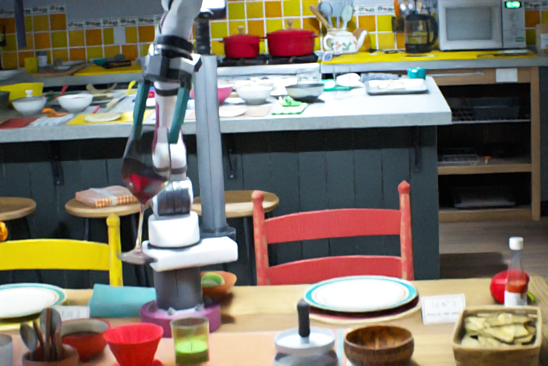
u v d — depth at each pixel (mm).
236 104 4537
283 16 6804
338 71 6158
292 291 2665
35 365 1916
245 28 6833
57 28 6910
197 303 2401
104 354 2284
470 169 6245
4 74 6751
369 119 4115
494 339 2151
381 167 4483
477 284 2634
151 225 2367
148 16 6858
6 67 6982
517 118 6824
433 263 4546
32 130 4210
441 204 6507
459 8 6407
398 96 4539
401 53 6497
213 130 2405
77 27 6901
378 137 4459
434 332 2323
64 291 2656
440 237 6019
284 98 4644
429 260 4545
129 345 2080
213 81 2389
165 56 1951
